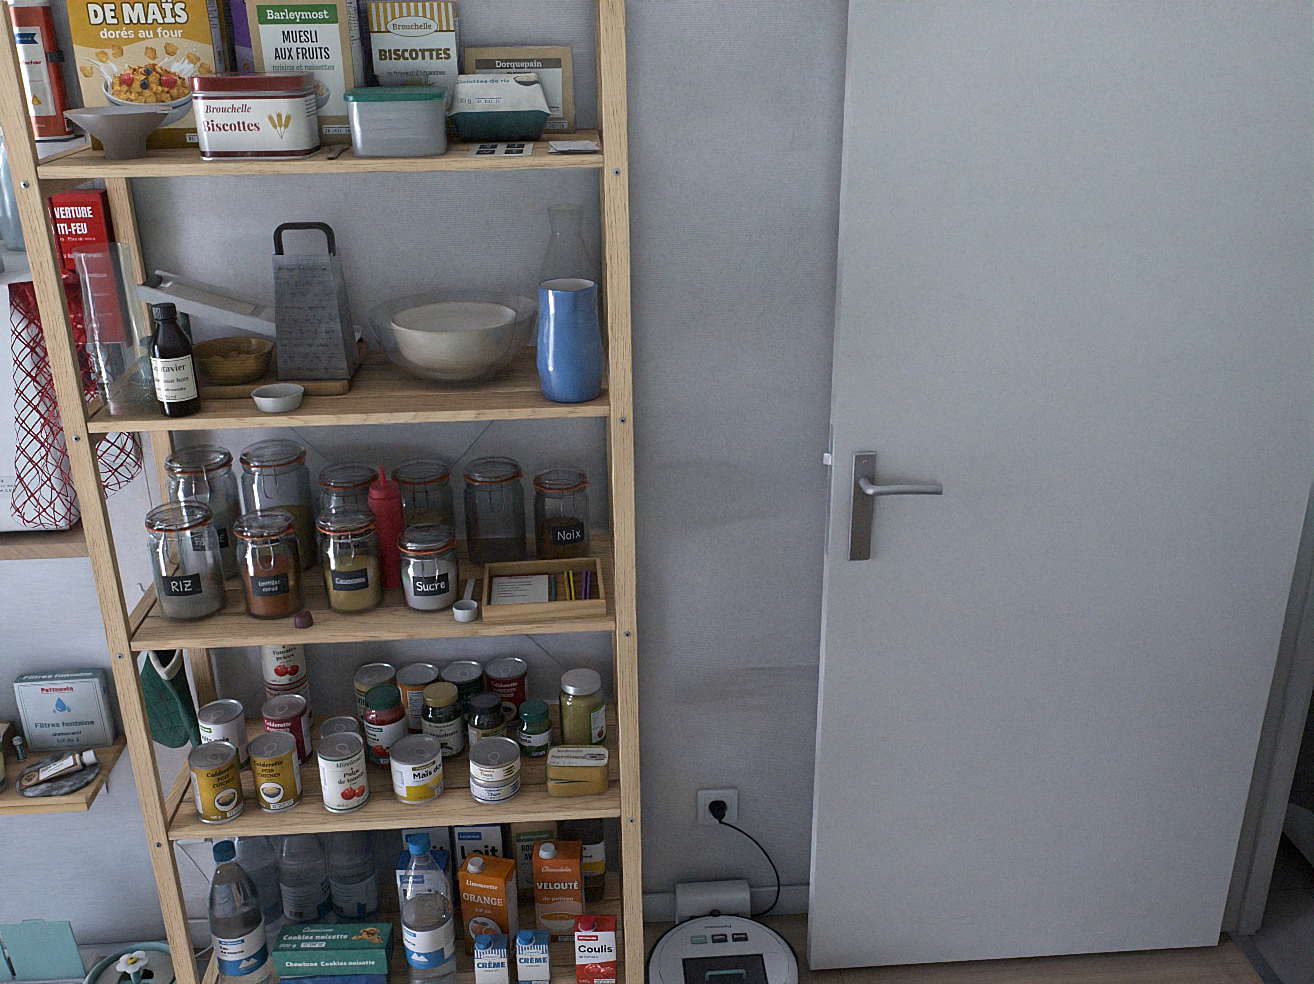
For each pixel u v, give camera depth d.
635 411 2.155
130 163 1.614
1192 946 2.468
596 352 1.769
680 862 2.529
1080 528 2.095
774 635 2.343
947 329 1.945
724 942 2.393
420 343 1.804
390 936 2.179
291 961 2.143
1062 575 2.127
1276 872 2.693
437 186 1.987
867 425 1.997
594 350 1.765
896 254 1.894
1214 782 2.317
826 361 2.144
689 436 2.179
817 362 2.144
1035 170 1.860
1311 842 2.669
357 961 2.146
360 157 1.645
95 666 2.292
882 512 2.058
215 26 1.733
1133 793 2.314
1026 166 1.857
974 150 1.842
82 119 1.600
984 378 1.980
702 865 2.536
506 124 1.762
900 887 2.360
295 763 2.037
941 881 2.361
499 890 2.200
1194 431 2.041
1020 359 1.972
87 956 2.382
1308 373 2.016
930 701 2.205
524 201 2.006
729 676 2.370
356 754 2.011
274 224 1.992
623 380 1.756
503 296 2.062
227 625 1.905
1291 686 2.292
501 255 2.036
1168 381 2.004
